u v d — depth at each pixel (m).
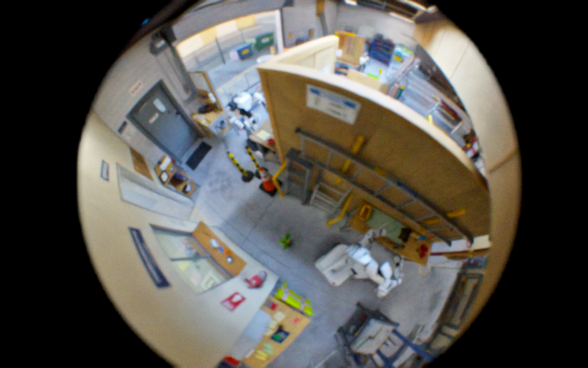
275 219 2.607
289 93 1.024
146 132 1.847
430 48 1.073
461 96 0.468
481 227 0.628
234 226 2.559
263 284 1.557
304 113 1.145
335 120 1.027
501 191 0.153
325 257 2.001
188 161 3.192
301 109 1.121
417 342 1.169
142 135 1.784
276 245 2.423
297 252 2.370
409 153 0.832
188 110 2.622
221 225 2.563
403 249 1.539
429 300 1.672
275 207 2.695
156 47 0.868
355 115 0.872
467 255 1.023
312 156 1.689
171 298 0.453
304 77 0.817
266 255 2.353
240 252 2.177
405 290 1.906
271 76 0.940
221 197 2.791
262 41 5.724
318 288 2.101
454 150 0.561
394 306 1.796
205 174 3.019
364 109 0.796
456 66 0.456
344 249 2.024
